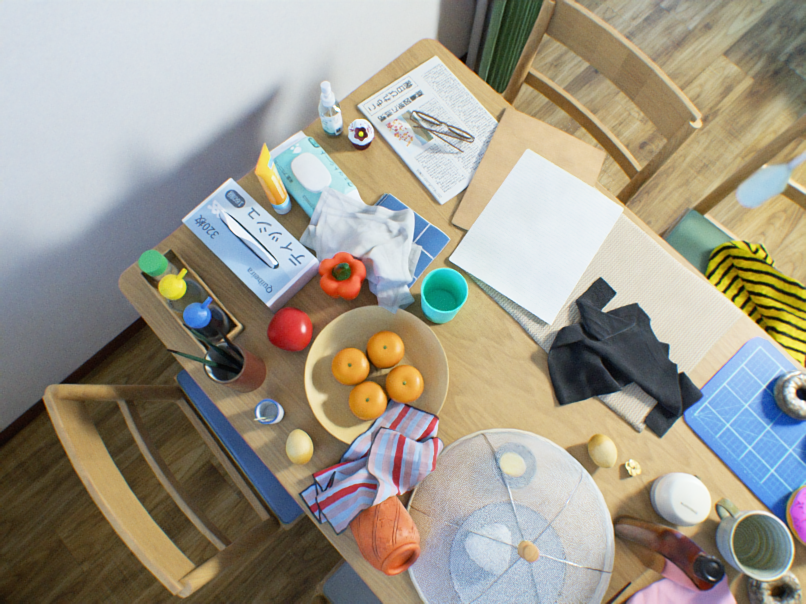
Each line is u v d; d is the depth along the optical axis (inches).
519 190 38.52
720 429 34.38
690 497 31.20
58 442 60.56
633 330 35.80
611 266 37.30
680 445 34.24
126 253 51.53
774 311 45.06
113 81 36.38
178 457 60.27
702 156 70.77
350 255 33.96
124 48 35.11
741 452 34.01
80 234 45.06
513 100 49.60
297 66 49.20
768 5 77.50
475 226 37.80
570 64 74.35
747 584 31.79
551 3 39.89
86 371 61.87
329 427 33.17
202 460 60.21
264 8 41.20
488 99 40.82
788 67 74.66
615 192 69.26
